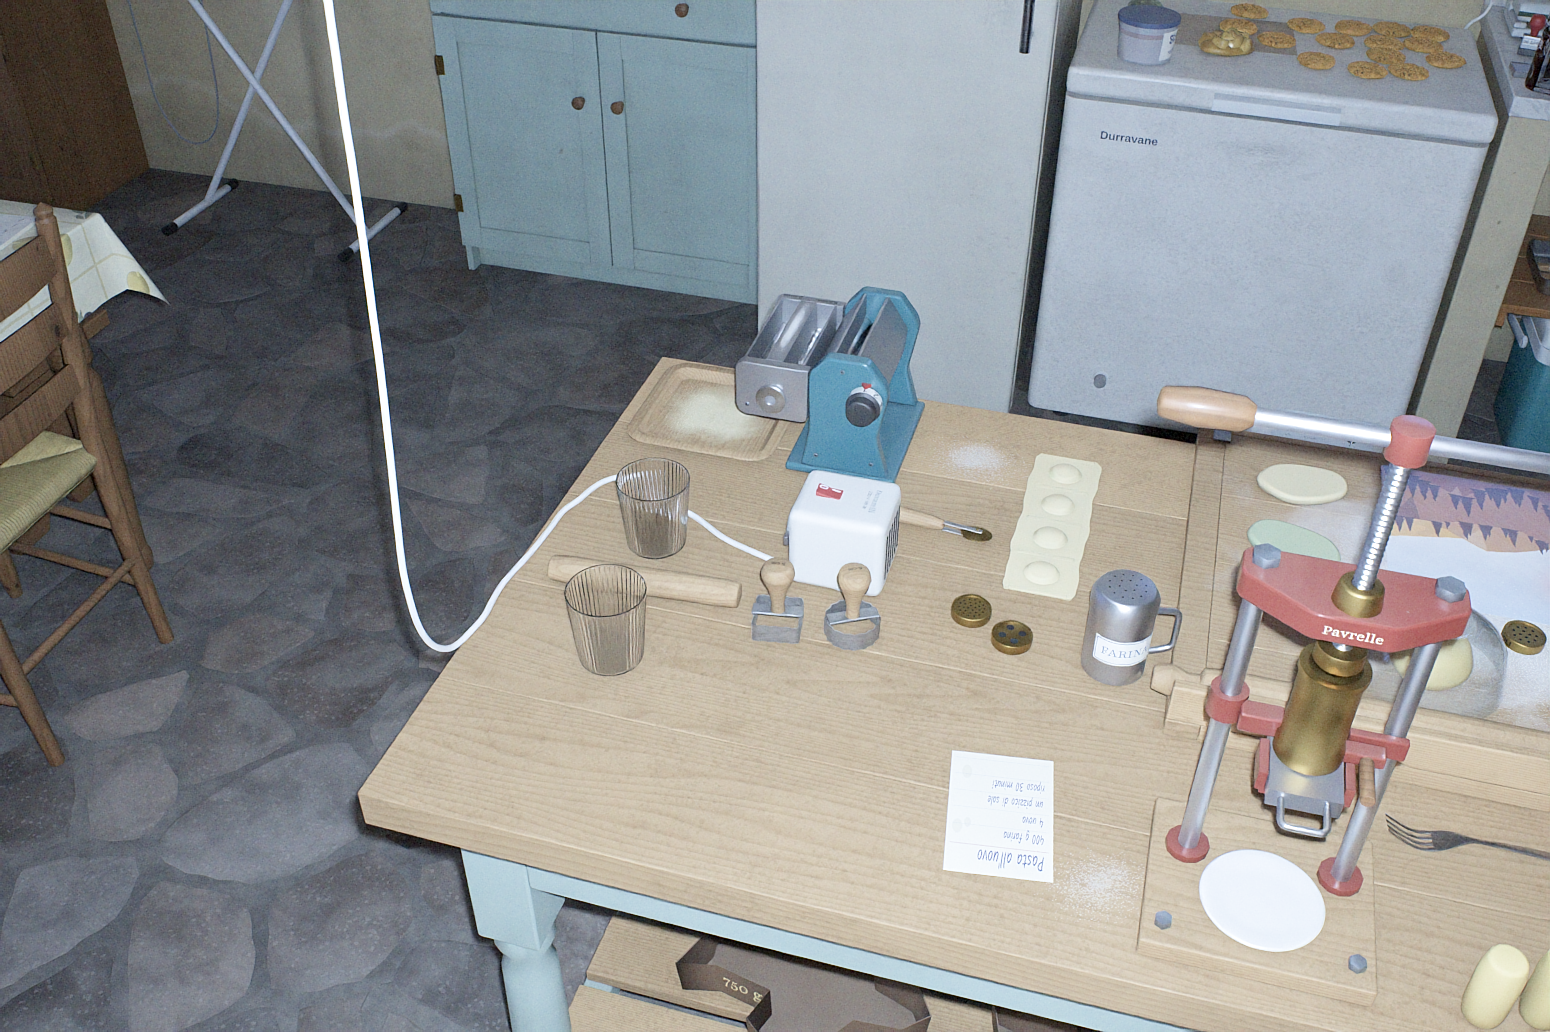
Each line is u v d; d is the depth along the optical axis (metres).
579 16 3.367
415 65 3.974
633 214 3.655
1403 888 1.291
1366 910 1.244
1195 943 1.217
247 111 3.993
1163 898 1.255
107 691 2.606
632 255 3.720
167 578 2.866
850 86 2.903
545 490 3.115
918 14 2.777
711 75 3.370
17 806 2.383
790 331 1.780
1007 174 2.919
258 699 2.594
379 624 2.761
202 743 2.506
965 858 1.315
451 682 1.495
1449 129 2.684
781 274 3.210
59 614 2.773
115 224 4.138
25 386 2.650
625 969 1.920
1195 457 1.802
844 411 1.719
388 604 2.808
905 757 1.416
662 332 3.656
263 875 2.278
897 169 2.981
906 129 2.924
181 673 2.646
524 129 3.599
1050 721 1.457
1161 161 2.886
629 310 3.745
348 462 3.190
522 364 3.527
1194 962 1.218
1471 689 1.466
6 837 2.330
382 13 3.908
